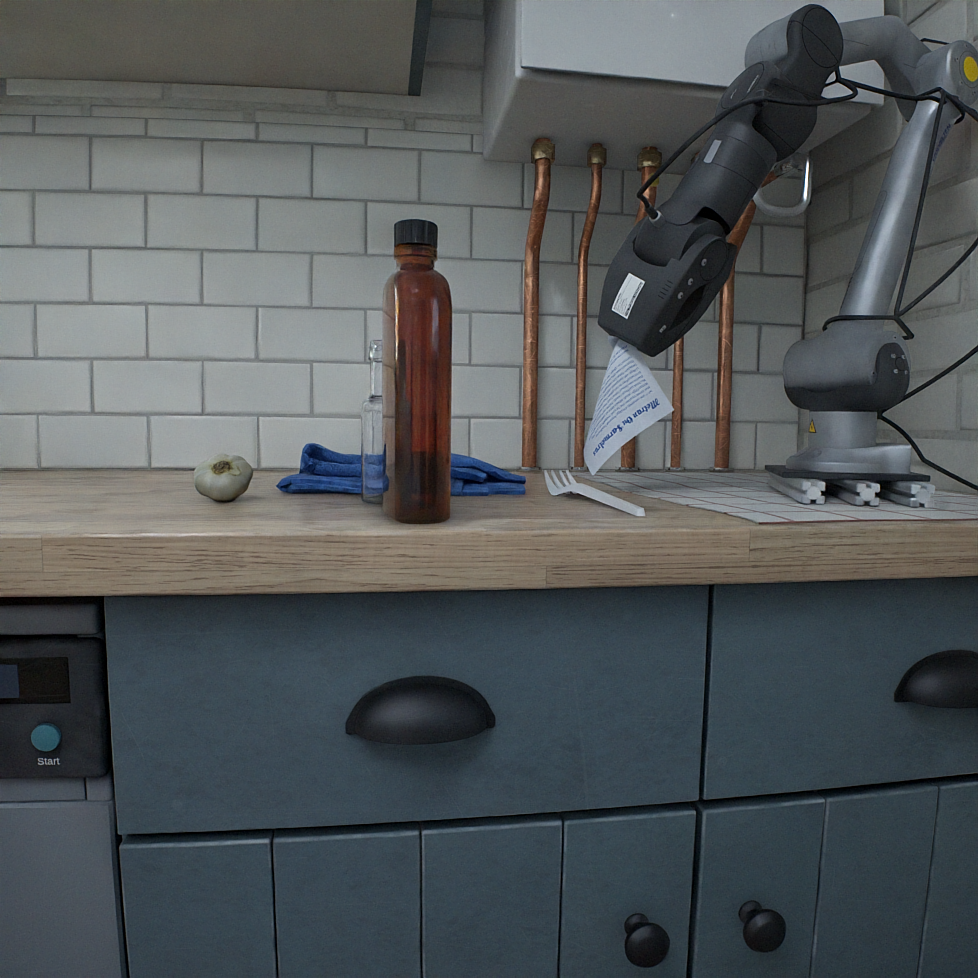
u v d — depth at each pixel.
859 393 0.696
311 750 0.505
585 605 0.524
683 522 0.534
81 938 0.530
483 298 1.085
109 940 0.533
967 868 0.595
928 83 0.749
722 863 0.559
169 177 1.007
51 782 0.522
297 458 1.066
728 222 0.667
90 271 1.004
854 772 0.569
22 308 0.993
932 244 0.883
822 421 0.731
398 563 0.477
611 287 0.701
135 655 0.482
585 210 1.097
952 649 0.573
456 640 0.513
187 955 0.504
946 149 0.852
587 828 0.540
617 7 0.786
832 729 0.563
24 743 0.508
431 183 1.059
